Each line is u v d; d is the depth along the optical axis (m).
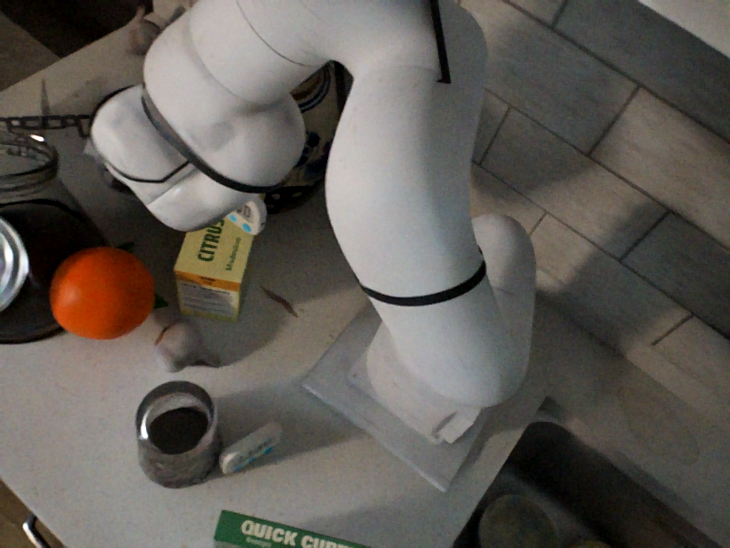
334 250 0.830
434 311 0.373
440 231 0.328
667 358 0.783
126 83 0.916
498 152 0.749
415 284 0.354
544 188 0.739
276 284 0.786
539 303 0.846
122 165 0.486
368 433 0.699
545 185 0.736
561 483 0.877
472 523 0.873
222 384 0.706
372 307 0.782
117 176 0.541
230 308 0.715
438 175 0.319
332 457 0.686
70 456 0.638
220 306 0.714
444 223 0.327
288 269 0.801
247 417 0.691
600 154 0.666
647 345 0.788
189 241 0.680
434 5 0.355
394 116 0.324
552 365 0.799
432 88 0.338
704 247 0.657
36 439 0.640
